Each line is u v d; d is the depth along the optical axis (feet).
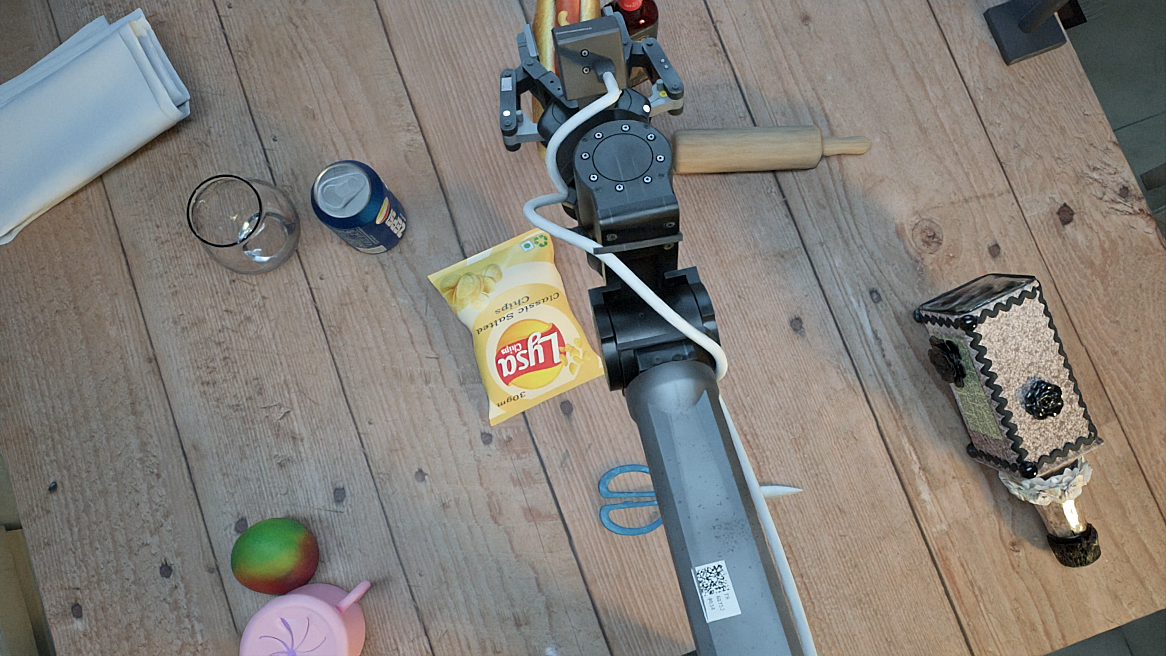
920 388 2.704
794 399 2.701
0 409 2.705
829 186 2.794
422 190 2.797
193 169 2.809
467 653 2.600
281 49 2.864
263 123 2.829
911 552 2.636
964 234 2.771
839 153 2.736
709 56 2.856
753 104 2.833
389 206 2.514
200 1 2.888
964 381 2.491
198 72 2.854
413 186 2.799
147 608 2.621
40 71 2.715
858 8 2.877
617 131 1.693
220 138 2.823
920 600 2.617
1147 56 5.359
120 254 2.771
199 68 2.856
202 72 2.854
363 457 2.681
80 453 2.685
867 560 2.633
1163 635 4.890
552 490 2.665
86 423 2.698
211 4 2.886
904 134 2.817
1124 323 2.730
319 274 2.760
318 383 2.712
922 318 2.550
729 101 2.835
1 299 2.752
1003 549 2.637
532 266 2.609
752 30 2.868
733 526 1.474
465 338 2.730
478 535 2.647
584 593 2.623
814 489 2.663
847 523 2.648
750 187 2.795
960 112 2.827
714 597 1.409
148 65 2.594
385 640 2.606
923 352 2.720
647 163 1.650
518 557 2.638
